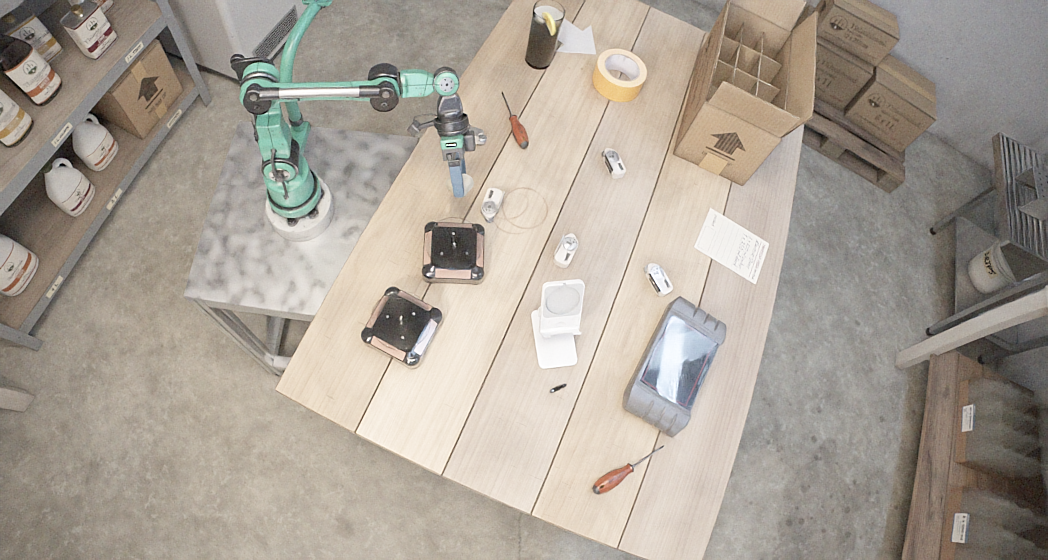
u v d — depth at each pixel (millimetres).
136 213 1874
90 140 1661
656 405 920
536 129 1150
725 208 1140
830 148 2366
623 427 938
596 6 1326
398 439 883
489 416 917
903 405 1979
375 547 1576
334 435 1691
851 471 1847
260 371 1733
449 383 930
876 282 2188
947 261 2305
